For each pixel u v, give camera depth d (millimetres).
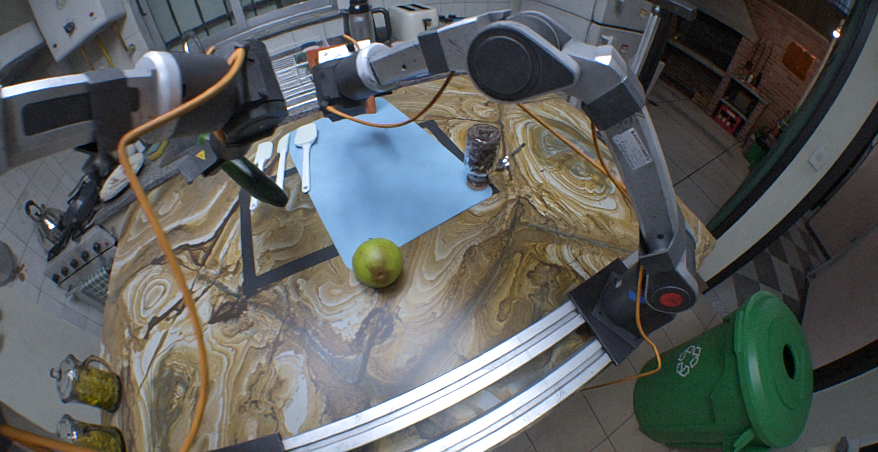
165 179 673
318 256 463
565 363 318
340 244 473
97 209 659
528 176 566
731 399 467
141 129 87
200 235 495
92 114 61
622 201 528
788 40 1173
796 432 252
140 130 87
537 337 347
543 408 288
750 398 391
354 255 389
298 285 432
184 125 122
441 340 382
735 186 1924
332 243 478
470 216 506
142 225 521
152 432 263
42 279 467
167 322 381
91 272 660
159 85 94
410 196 532
